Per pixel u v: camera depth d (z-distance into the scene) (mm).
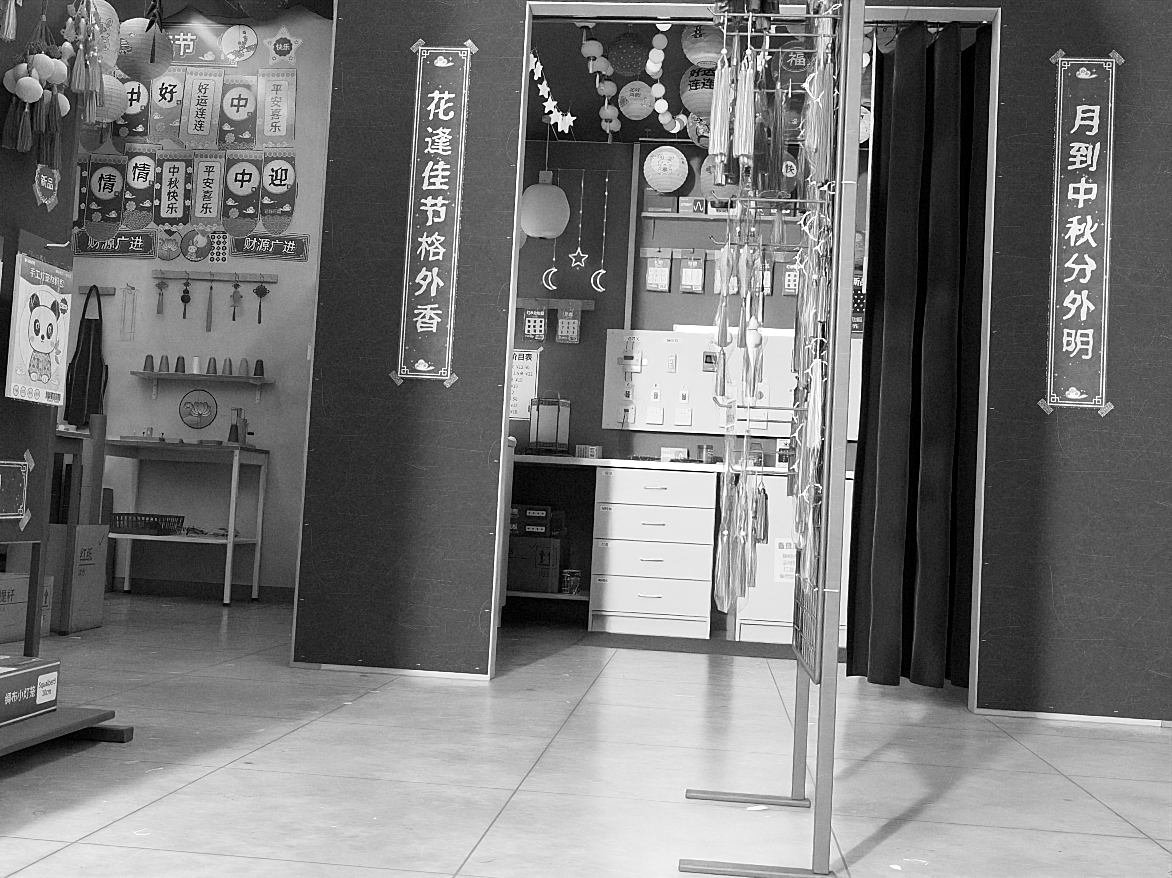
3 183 2607
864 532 4300
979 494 3984
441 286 4151
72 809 2181
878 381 4318
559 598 5963
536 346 6550
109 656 4157
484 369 4121
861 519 4300
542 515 6165
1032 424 3940
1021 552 3918
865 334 4317
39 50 2619
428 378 4135
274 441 6653
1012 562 3919
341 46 4239
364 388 4156
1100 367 3930
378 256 4180
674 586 5898
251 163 6760
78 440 4686
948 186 4105
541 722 3327
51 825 2072
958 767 3010
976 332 4103
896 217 4153
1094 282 3948
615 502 5950
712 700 3897
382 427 4141
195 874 1850
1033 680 3890
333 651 4109
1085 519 3906
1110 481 3906
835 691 1999
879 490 4103
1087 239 3959
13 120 2576
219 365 6710
